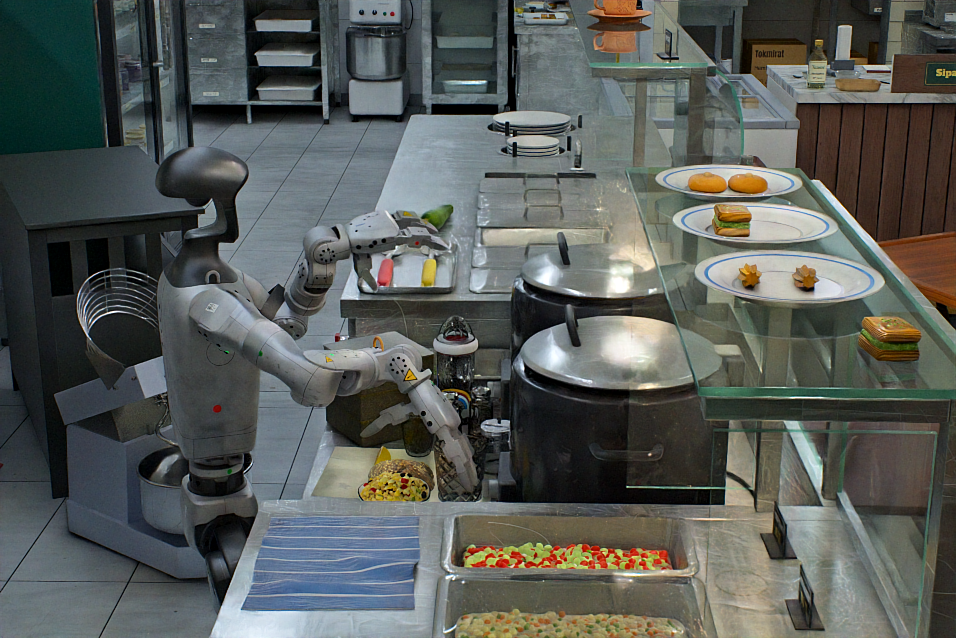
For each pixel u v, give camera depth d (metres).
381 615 1.729
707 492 2.140
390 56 9.588
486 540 1.985
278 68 10.306
